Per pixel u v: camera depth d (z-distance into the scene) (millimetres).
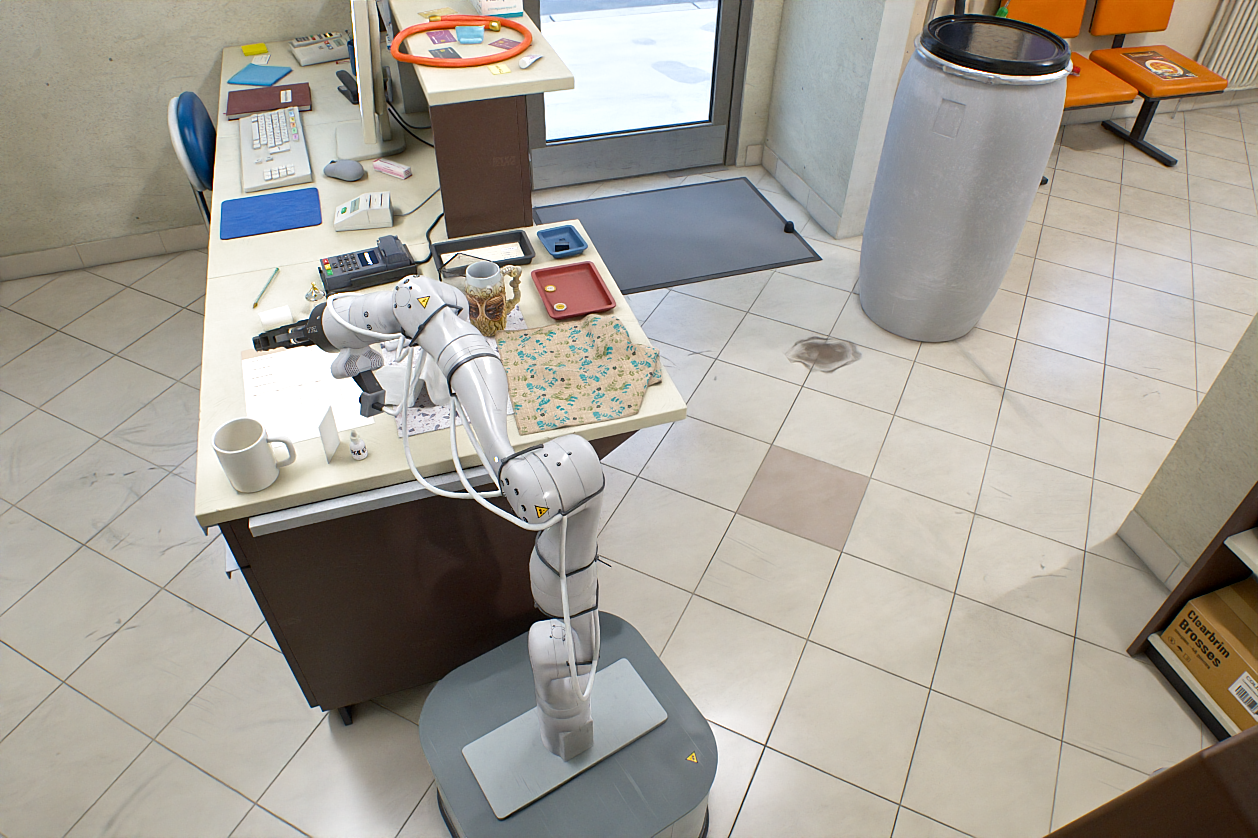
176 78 2809
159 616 2013
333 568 1478
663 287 3080
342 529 1422
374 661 1700
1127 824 187
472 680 1585
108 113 2807
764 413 2596
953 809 1715
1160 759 1796
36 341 2787
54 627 1979
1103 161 3972
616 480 2378
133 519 2232
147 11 2648
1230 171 3950
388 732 1816
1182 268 3282
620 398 1508
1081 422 2598
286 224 1933
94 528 2206
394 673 1751
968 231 2528
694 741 1506
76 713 1821
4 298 2968
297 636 1569
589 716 1426
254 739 1793
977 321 2977
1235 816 157
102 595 2051
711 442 2498
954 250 2579
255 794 1706
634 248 3267
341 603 1548
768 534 2246
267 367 1560
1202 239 3457
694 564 2169
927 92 2368
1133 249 3376
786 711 1873
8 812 1655
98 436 2460
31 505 2258
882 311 2869
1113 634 2032
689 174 3737
